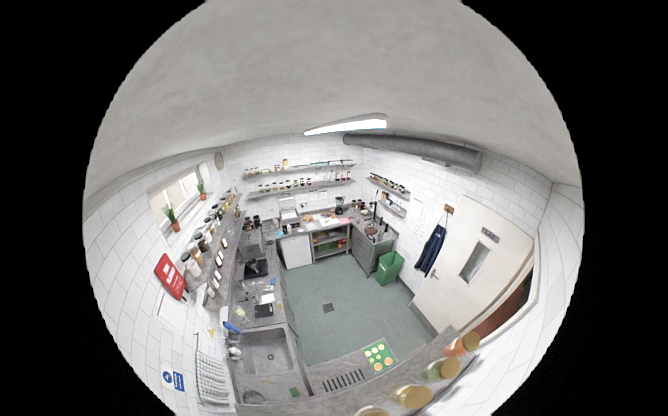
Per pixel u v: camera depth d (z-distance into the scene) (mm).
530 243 463
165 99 70
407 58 96
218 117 297
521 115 65
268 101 287
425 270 1961
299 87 224
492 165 851
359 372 614
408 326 1845
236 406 158
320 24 52
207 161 1424
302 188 2689
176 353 286
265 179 2598
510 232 672
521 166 540
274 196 2815
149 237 448
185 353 360
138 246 334
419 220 2003
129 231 272
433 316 1598
